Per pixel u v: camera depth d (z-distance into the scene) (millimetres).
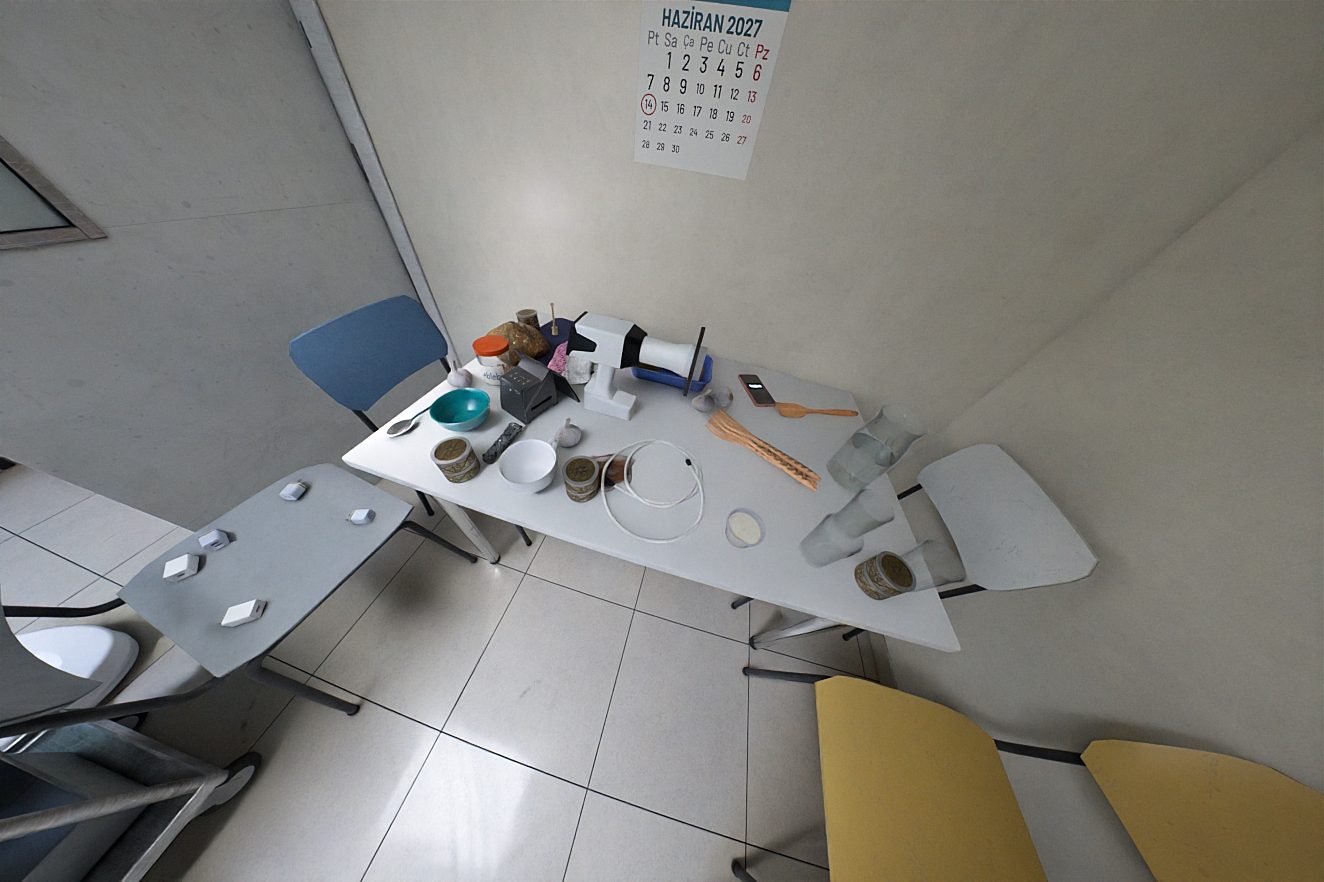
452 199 866
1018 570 598
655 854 641
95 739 540
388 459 527
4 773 464
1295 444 386
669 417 732
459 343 1297
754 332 936
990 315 733
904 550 550
